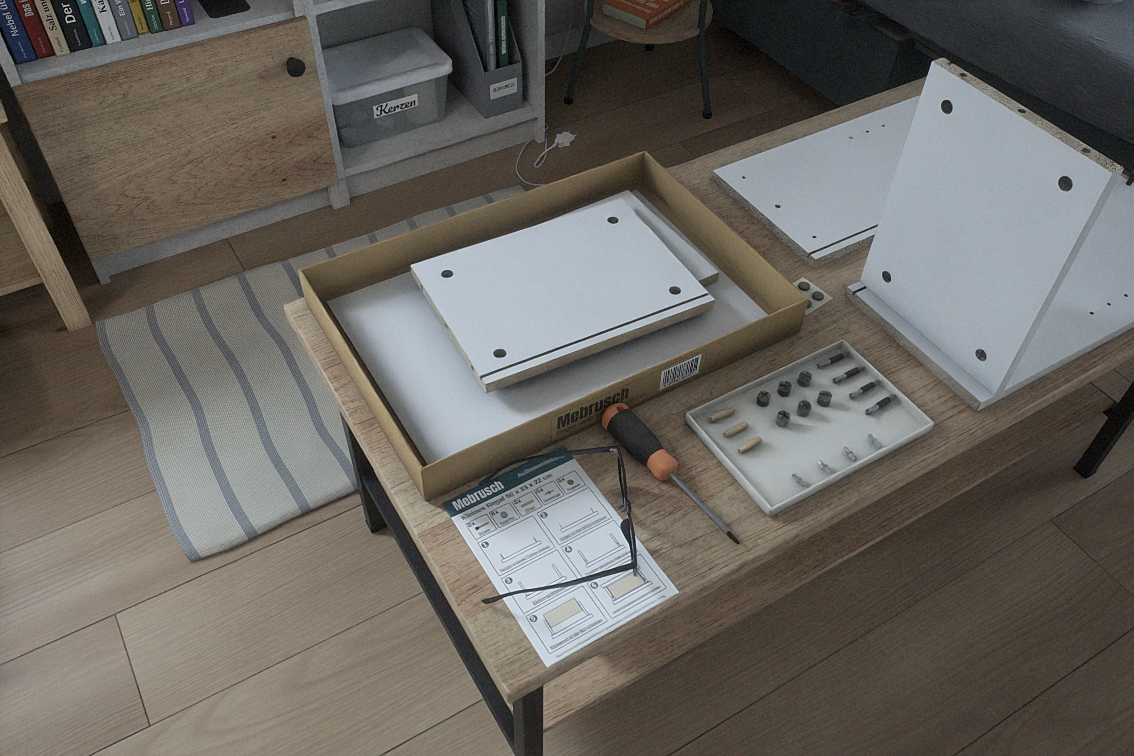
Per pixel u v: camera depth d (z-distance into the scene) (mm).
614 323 1109
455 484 990
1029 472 1599
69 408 1659
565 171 2146
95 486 1550
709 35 2567
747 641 1386
